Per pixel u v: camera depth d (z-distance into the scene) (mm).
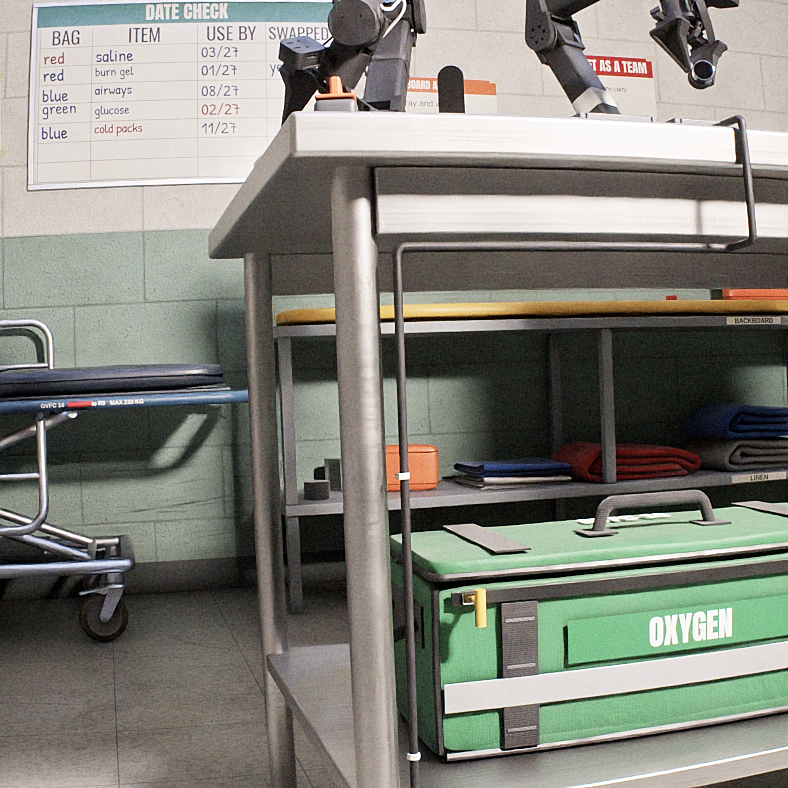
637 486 3379
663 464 3488
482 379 3760
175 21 3490
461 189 1017
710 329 3776
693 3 1651
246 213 1262
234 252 1634
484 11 3743
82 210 3449
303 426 3625
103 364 3475
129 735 2058
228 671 2540
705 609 1196
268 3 3560
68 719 2156
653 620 1184
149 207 3498
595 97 1802
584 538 1248
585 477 3414
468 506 3757
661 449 3475
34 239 3415
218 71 3528
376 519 1007
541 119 990
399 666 1325
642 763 1113
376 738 1011
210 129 3526
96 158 3444
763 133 1043
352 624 1015
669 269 1830
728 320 3443
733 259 1858
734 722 1220
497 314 3292
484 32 3745
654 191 1061
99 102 3441
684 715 1201
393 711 1020
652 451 3463
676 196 1067
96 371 2846
